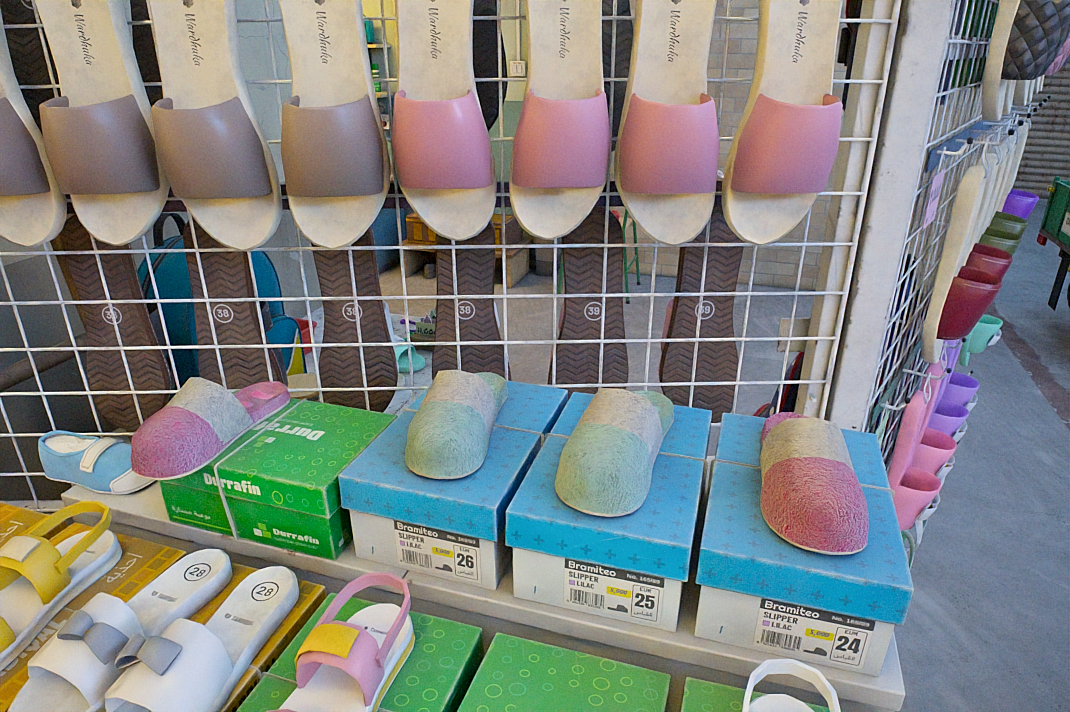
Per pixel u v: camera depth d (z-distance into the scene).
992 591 2.069
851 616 0.454
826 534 0.446
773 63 0.565
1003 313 4.205
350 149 0.551
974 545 2.262
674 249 4.760
